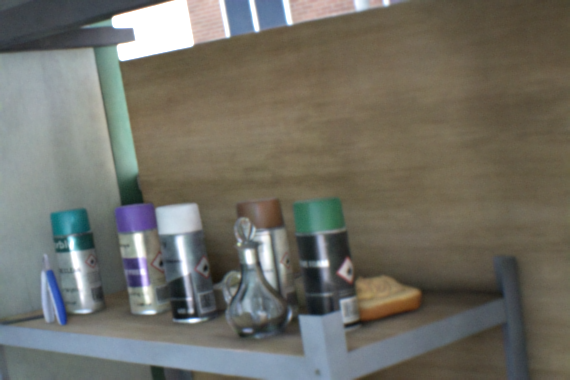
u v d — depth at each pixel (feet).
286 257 4.951
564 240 4.624
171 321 5.350
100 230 6.837
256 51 5.899
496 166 4.843
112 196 6.909
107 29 6.616
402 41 5.134
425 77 5.068
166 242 5.245
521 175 4.747
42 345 5.613
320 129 5.641
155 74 6.580
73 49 6.809
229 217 6.291
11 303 6.428
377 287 4.828
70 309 5.977
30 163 6.570
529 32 4.588
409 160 5.226
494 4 4.700
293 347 4.367
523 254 4.802
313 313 4.568
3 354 6.132
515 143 4.744
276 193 5.967
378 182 5.400
